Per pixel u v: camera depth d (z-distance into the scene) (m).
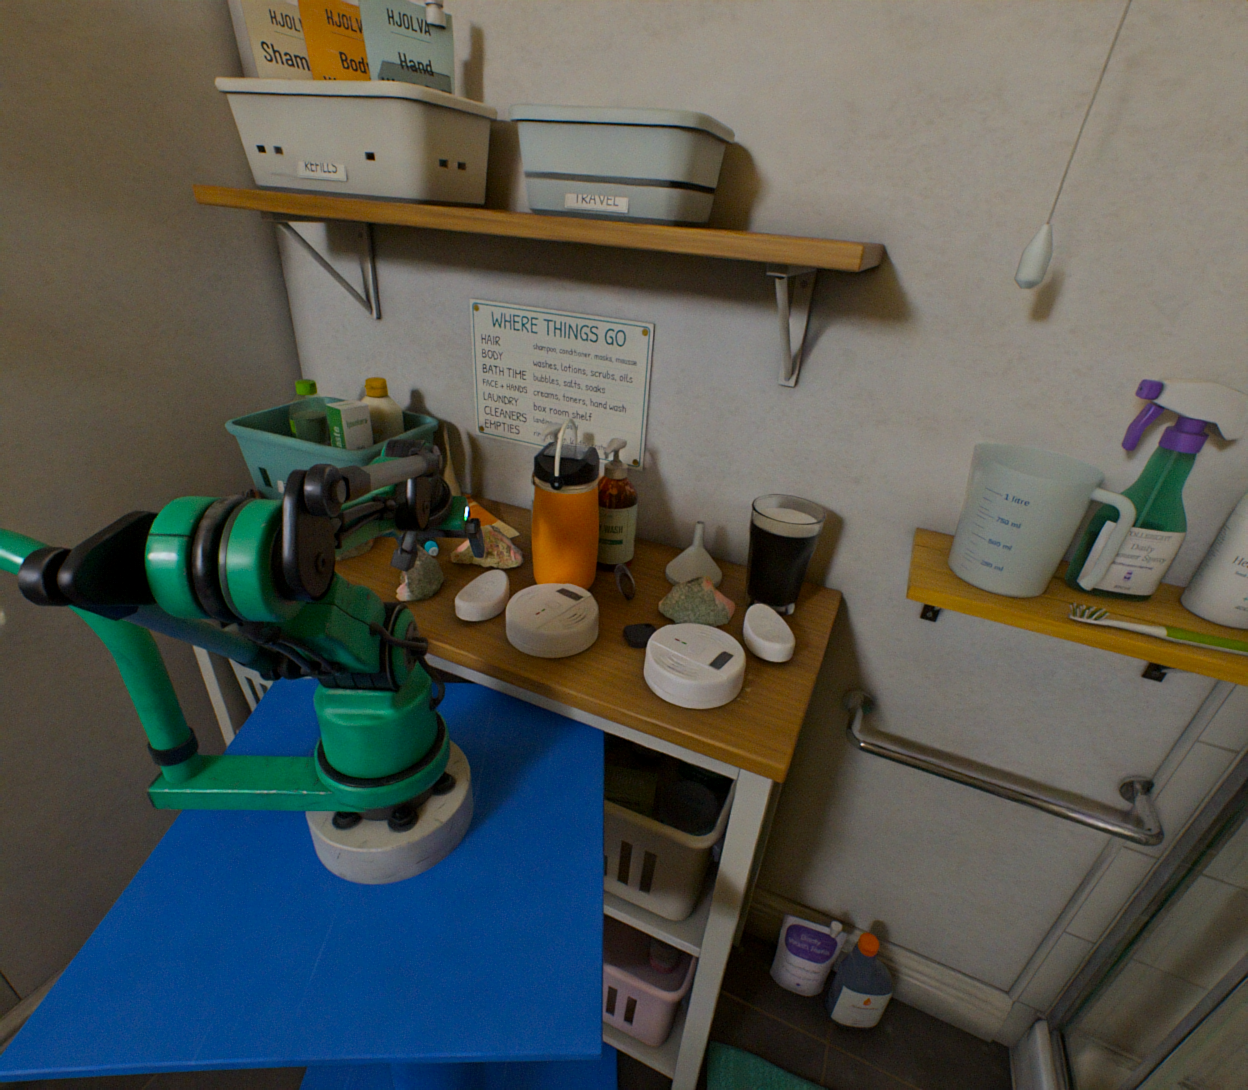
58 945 1.021
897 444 0.792
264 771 0.531
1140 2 0.559
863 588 0.892
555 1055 0.446
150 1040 0.437
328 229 0.993
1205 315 0.626
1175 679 0.779
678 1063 0.956
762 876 1.231
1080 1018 1.016
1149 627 0.627
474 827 0.601
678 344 0.849
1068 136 0.610
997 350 0.706
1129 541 0.654
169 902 0.518
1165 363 0.653
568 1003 0.474
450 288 0.951
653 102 0.737
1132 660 0.789
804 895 1.207
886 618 0.898
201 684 1.125
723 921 0.765
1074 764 0.878
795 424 0.833
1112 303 0.649
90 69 0.784
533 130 0.631
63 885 1.001
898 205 0.686
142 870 0.540
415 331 1.010
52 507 0.856
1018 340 0.694
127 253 0.860
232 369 1.030
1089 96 0.593
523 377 0.964
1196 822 0.826
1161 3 0.554
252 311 1.036
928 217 0.680
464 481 1.104
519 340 0.939
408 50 0.714
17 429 0.802
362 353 1.073
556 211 0.666
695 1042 0.911
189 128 0.890
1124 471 0.707
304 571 0.304
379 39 0.693
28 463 0.821
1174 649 0.610
